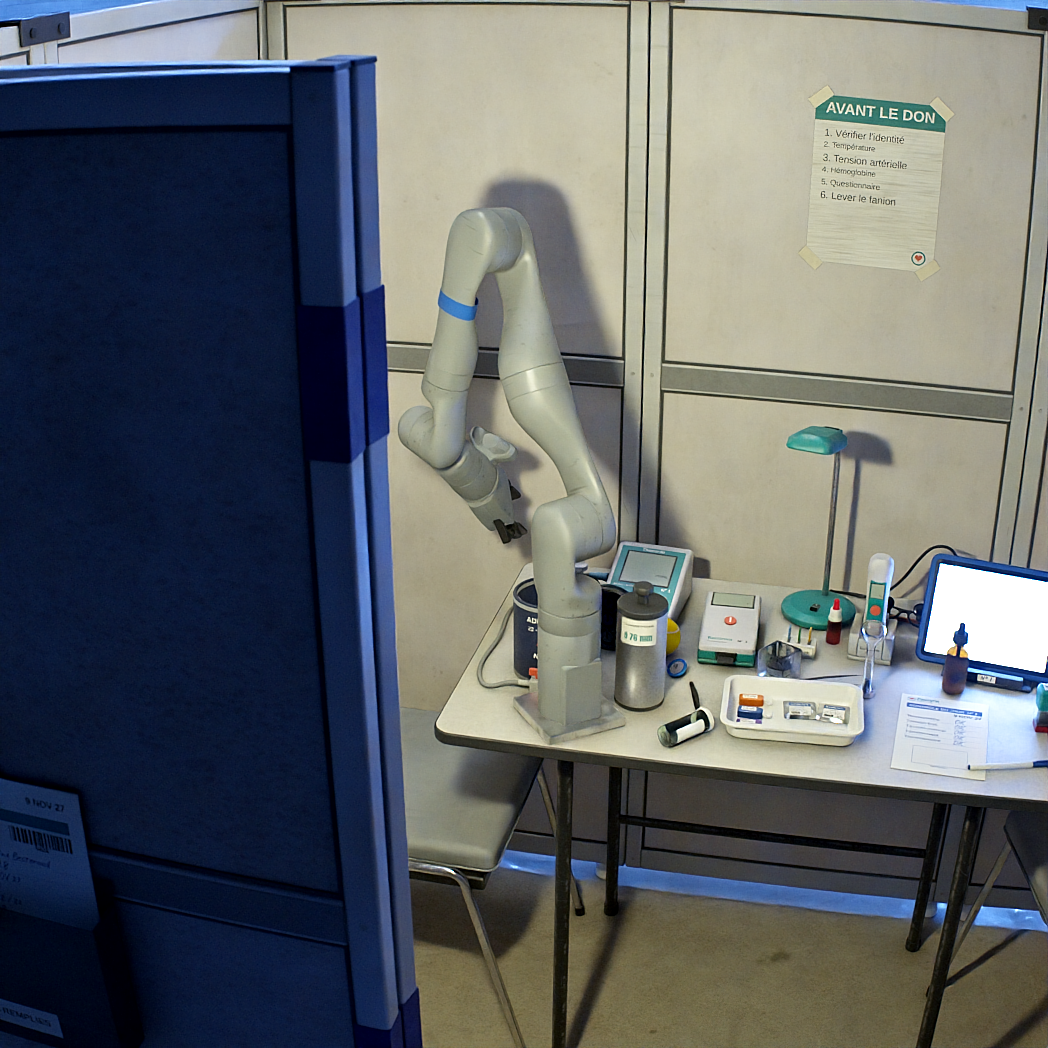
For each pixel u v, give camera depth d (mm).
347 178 893
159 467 1002
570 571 1934
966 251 2231
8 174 938
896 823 2690
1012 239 2203
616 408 2491
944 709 2091
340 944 1144
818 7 2127
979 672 2155
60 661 1099
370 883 1103
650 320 2406
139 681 1086
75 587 1065
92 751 1129
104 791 1144
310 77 855
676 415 2469
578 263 2402
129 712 1102
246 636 1043
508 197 2384
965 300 2264
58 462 1023
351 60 879
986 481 2377
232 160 896
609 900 2771
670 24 2199
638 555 2409
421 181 2409
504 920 2774
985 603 2180
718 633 2242
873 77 2156
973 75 2113
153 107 888
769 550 2528
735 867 2814
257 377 954
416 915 2786
